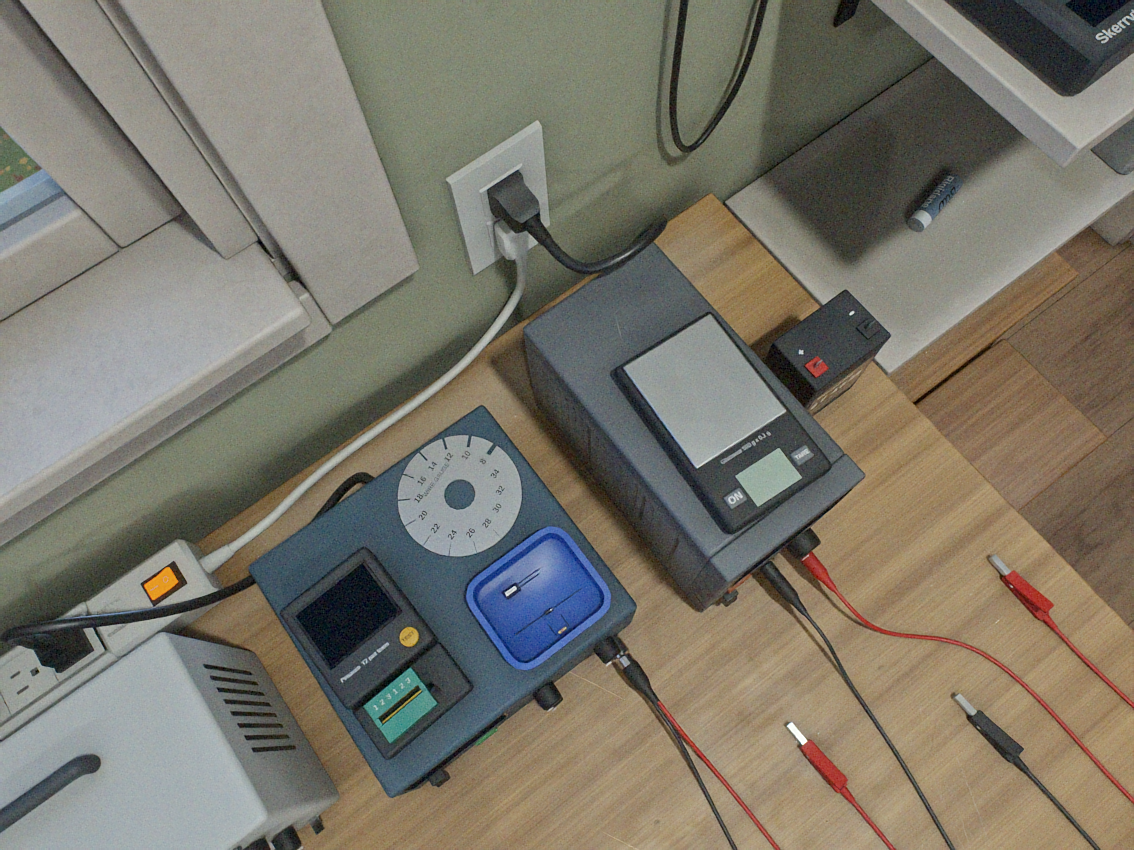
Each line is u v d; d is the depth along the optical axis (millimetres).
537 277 728
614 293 575
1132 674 628
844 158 859
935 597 650
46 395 456
